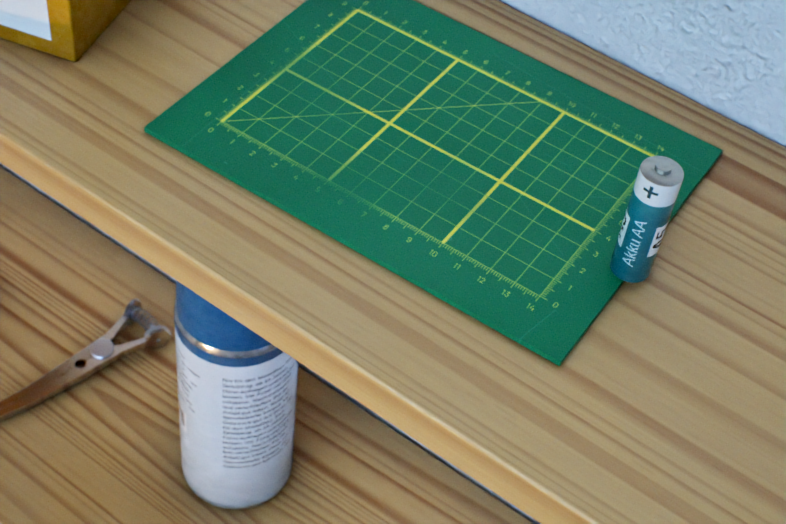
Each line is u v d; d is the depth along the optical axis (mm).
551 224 480
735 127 530
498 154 503
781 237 491
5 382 826
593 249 474
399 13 555
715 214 496
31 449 795
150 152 489
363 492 797
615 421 427
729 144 523
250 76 519
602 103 529
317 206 475
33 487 778
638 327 455
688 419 430
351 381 438
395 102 517
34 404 813
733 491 413
